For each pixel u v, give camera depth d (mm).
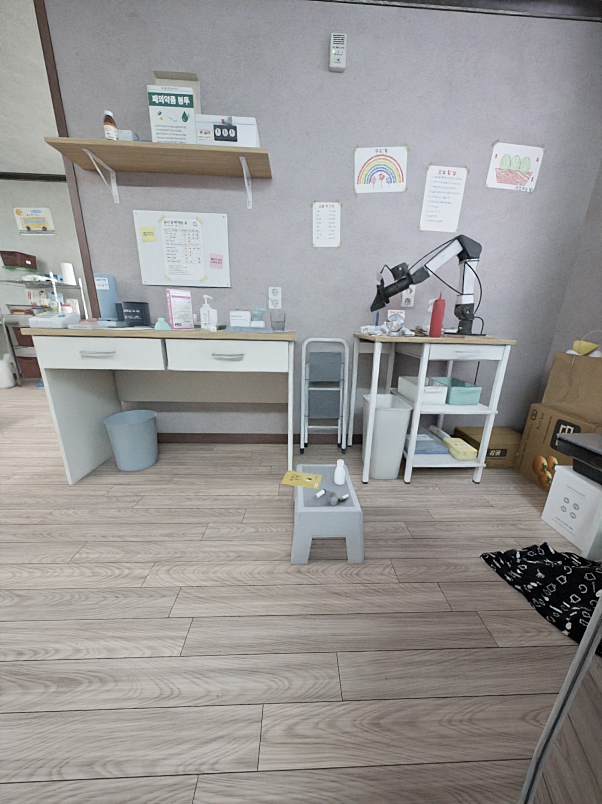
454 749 519
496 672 636
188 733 531
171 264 1464
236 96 1290
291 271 1510
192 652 660
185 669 628
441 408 1309
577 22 1262
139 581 835
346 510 878
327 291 1546
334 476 1022
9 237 3025
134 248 1450
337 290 1547
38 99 1860
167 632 701
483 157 1395
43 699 573
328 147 1359
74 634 692
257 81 1277
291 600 789
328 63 1269
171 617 737
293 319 1582
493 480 1431
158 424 1729
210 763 496
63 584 820
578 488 1004
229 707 568
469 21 1247
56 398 1210
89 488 1282
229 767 492
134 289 1506
